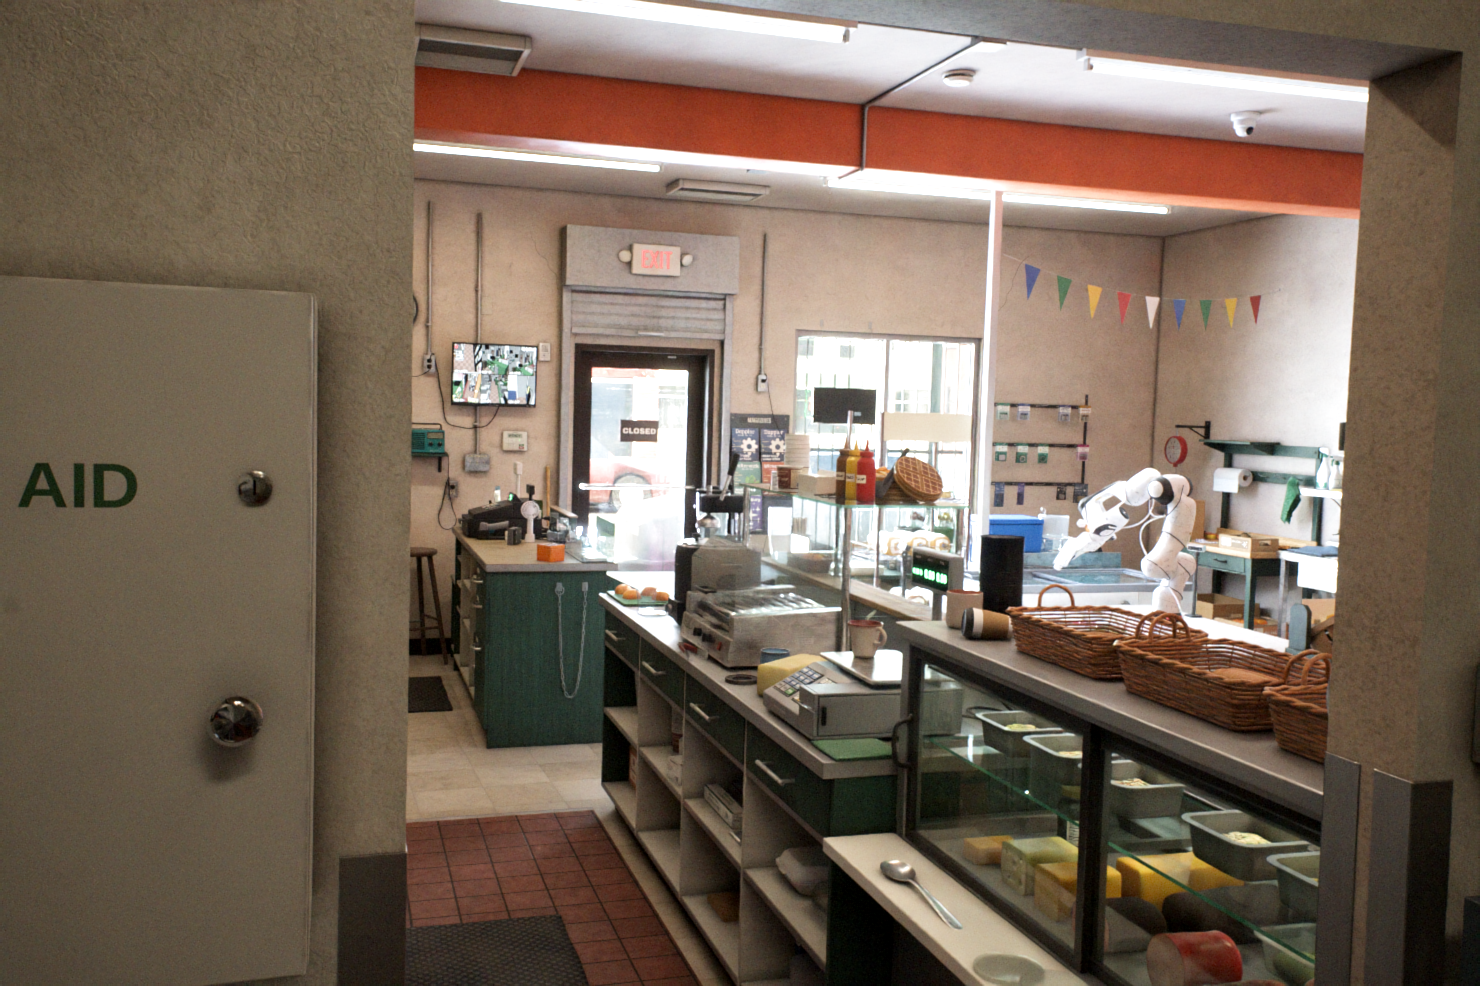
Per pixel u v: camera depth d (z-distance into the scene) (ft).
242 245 3.214
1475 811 4.508
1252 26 4.027
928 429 23.828
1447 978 4.522
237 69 3.184
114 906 2.779
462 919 14.211
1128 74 16.897
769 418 30.800
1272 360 29.735
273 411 2.800
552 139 18.757
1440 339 4.324
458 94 18.306
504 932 13.830
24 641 2.692
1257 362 30.210
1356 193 22.920
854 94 19.480
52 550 2.694
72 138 3.090
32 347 2.657
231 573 2.799
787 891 11.356
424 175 27.647
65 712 2.724
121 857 2.776
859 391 31.345
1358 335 4.662
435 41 16.783
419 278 28.219
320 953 3.393
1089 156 21.324
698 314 29.869
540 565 21.127
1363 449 4.634
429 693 24.921
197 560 2.777
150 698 2.770
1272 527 29.684
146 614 2.755
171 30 3.136
